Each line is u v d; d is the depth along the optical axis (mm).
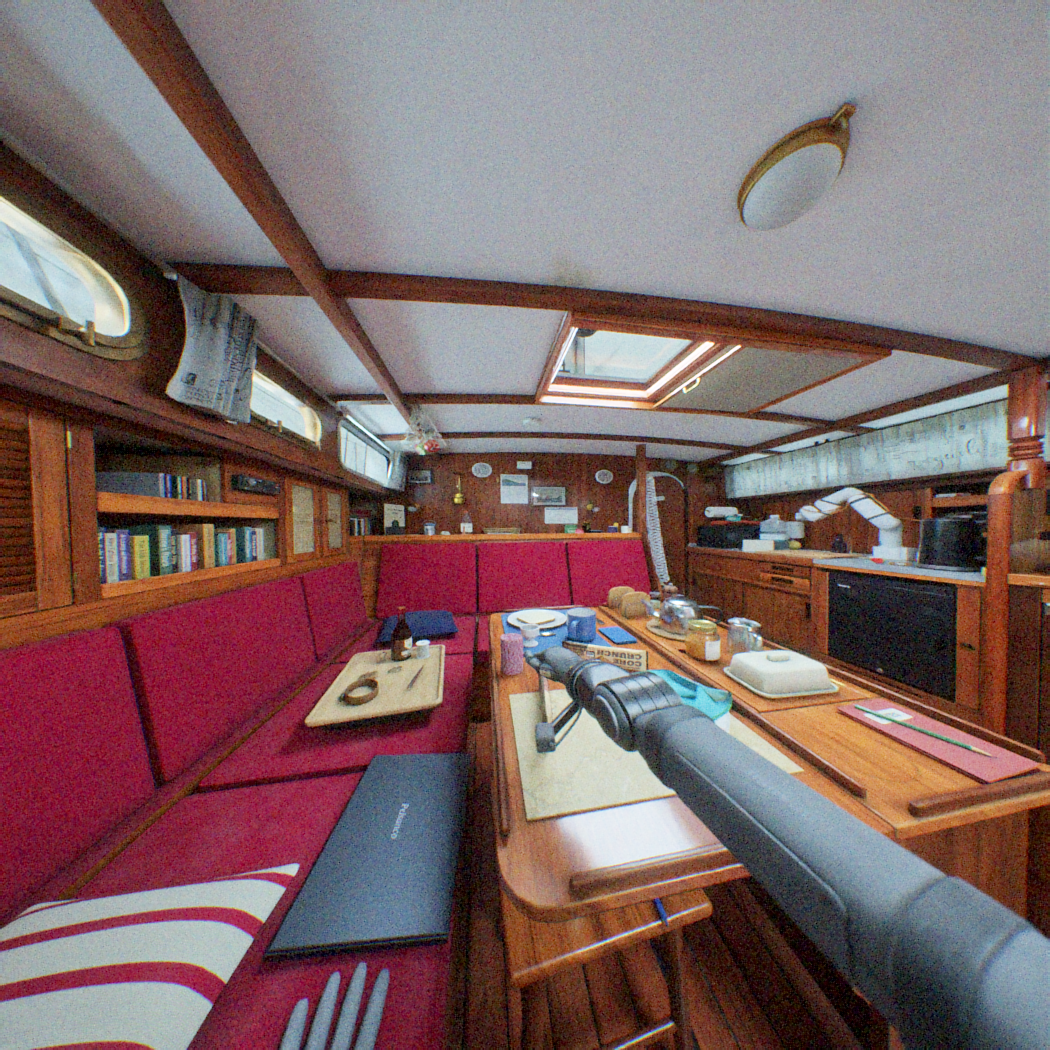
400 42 356
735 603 2189
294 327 815
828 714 493
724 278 729
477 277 697
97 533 597
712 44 370
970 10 350
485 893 712
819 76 400
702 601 2522
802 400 1413
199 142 397
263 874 418
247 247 587
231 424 773
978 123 451
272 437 923
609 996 555
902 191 542
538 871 273
